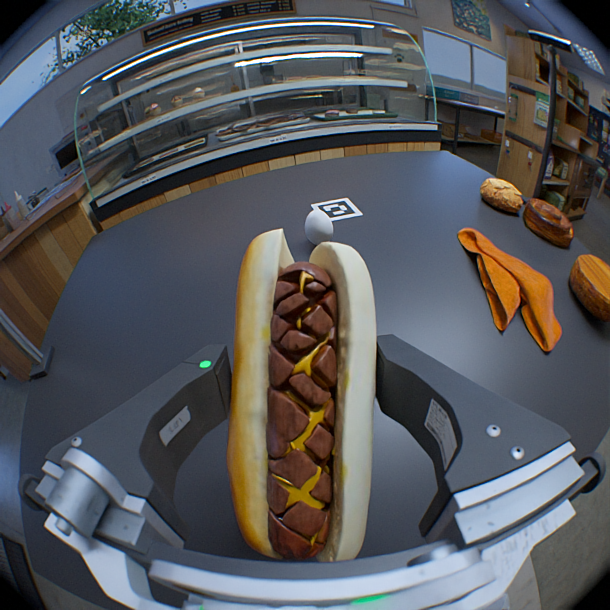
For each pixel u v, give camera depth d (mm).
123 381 289
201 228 510
